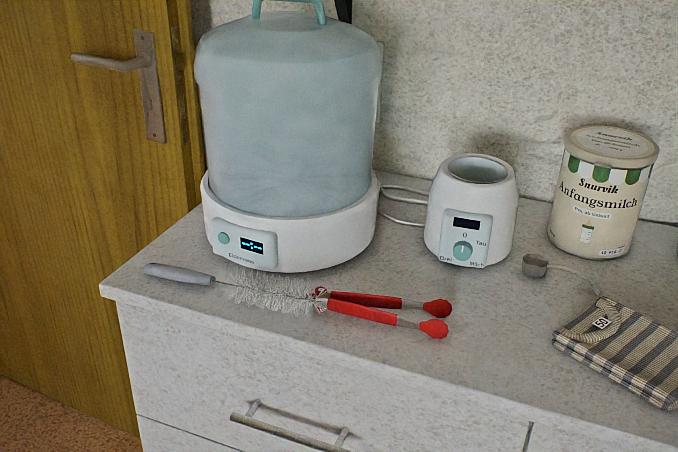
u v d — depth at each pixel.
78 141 1.314
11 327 1.767
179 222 1.029
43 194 1.442
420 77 1.123
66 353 1.700
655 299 0.884
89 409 1.778
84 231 1.436
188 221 1.032
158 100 1.162
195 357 0.895
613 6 0.964
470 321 0.832
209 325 0.836
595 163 0.888
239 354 0.859
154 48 1.118
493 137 1.124
